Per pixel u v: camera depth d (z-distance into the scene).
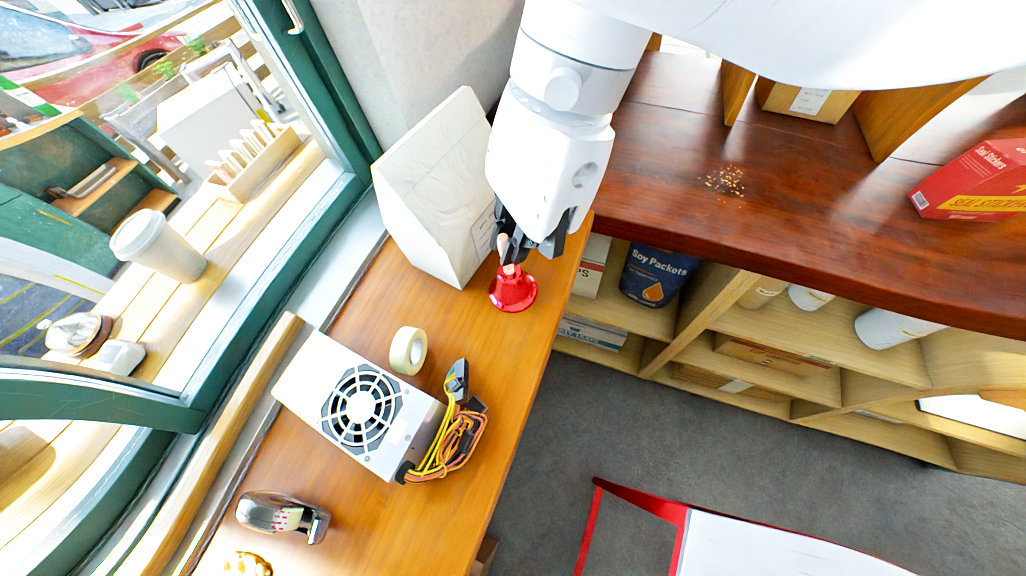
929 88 0.415
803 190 0.483
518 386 0.359
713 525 0.309
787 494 0.948
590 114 0.180
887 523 0.850
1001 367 0.466
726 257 0.470
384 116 0.465
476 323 0.405
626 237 0.526
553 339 0.393
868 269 0.396
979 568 0.790
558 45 0.152
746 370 0.864
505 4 0.619
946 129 0.517
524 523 1.039
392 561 0.283
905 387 0.593
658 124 0.605
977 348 0.495
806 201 0.471
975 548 0.807
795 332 0.651
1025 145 0.353
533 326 0.393
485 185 0.375
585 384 1.257
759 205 0.478
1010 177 0.352
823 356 0.614
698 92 0.650
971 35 0.066
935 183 0.410
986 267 0.371
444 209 0.339
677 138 0.578
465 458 0.328
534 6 0.149
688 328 0.733
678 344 0.823
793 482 0.963
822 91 0.515
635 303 0.891
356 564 0.284
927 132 0.520
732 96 0.559
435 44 0.465
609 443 1.137
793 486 0.957
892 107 0.471
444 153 0.325
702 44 0.100
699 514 0.318
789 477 0.974
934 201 0.409
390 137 0.501
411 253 0.420
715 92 0.645
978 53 0.066
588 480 1.084
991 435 0.647
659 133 0.590
